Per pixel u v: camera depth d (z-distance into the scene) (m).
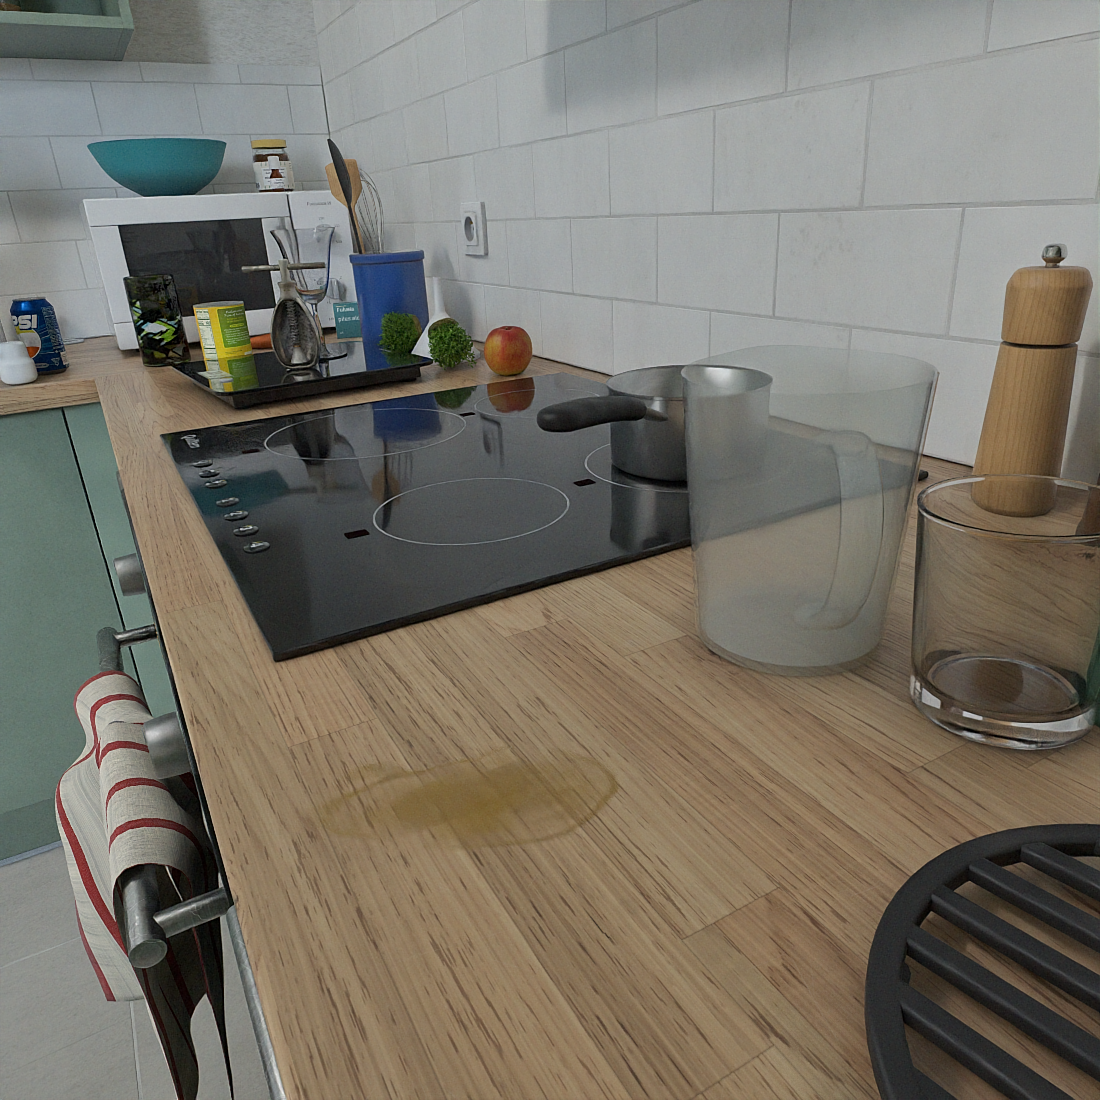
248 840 0.313
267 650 0.452
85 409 1.369
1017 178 0.596
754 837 0.302
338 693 0.407
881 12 0.658
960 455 0.688
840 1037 0.229
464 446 0.802
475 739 0.366
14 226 1.704
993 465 0.558
